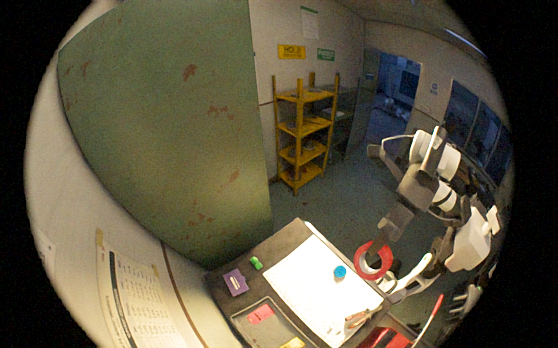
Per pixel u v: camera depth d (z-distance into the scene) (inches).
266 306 17.54
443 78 33.04
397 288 19.91
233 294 18.90
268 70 48.99
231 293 19.46
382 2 21.85
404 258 43.81
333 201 75.83
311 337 12.52
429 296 22.22
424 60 38.61
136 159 9.85
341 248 56.16
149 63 6.73
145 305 5.65
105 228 6.74
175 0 4.28
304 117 70.07
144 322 3.99
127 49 4.77
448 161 5.50
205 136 13.26
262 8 31.29
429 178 6.61
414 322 16.48
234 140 15.48
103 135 6.76
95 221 5.76
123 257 7.17
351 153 106.21
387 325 12.41
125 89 6.53
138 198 11.44
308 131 58.78
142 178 10.98
